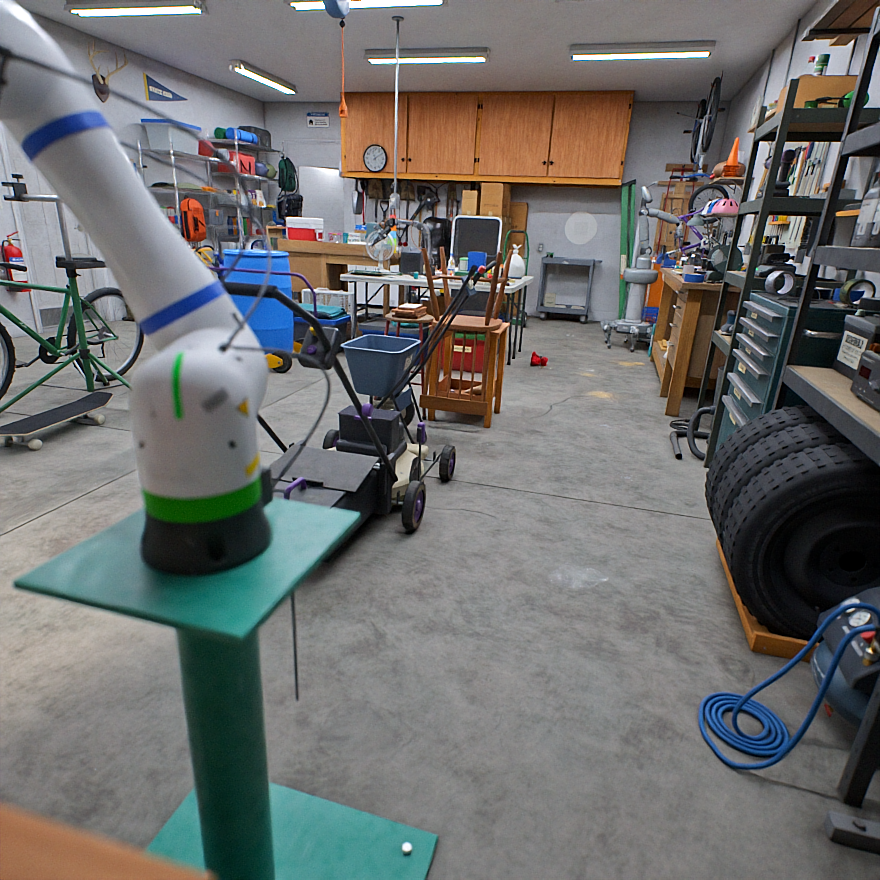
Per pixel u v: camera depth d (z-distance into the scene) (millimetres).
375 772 1343
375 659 1688
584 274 8354
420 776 1339
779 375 2267
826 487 1625
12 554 2113
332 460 2256
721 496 2002
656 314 7994
